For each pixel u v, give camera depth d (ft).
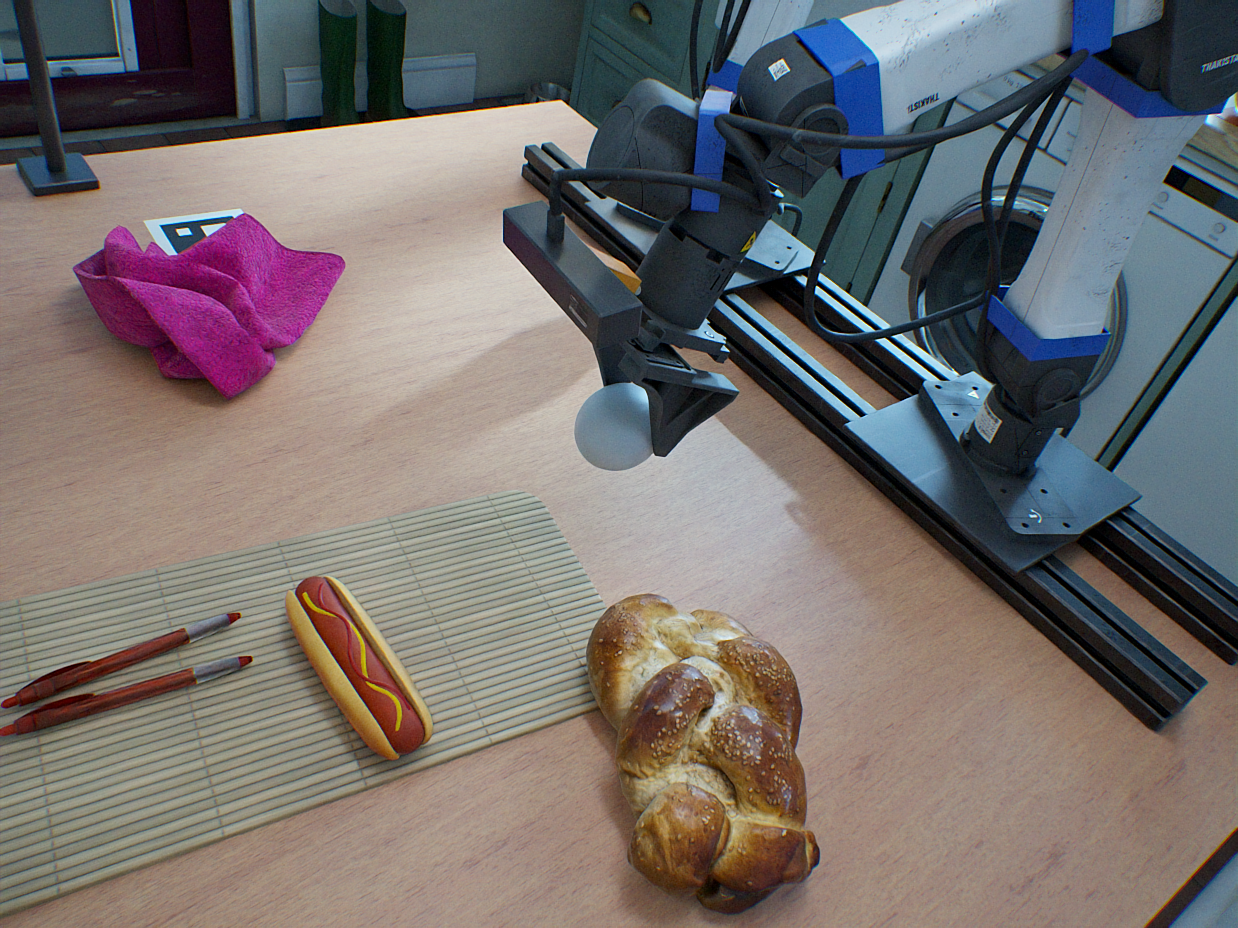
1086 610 2.643
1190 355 5.884
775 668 2.197
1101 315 2.560
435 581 2.453
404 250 3.510
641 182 1.997
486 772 2.125
